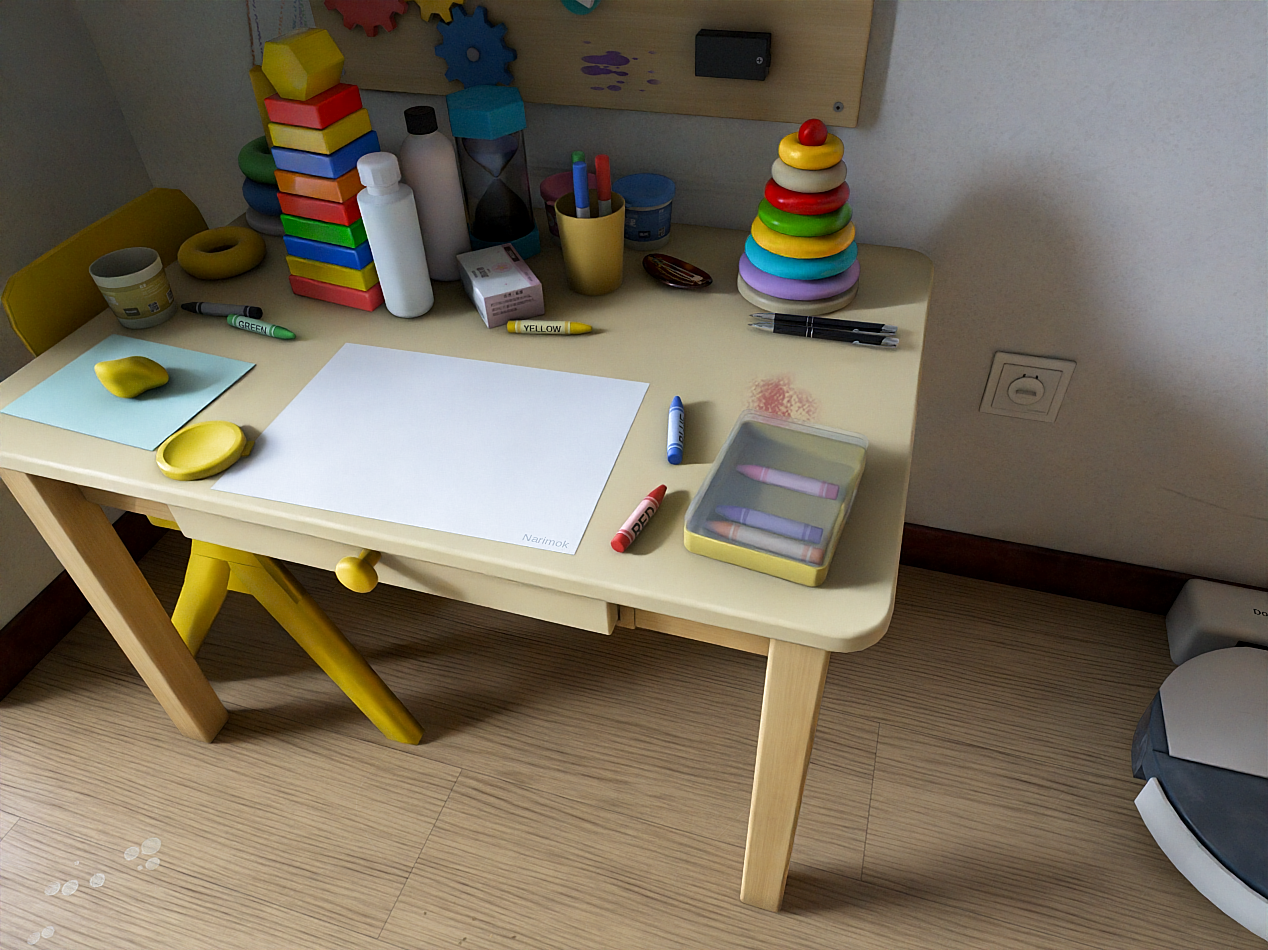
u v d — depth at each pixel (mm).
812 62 832
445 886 915
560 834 954
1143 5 739
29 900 918
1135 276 887
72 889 925
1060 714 1045
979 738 1025
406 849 946
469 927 884
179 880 929
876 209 921
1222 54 744
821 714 1055
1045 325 949
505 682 1104
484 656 1135
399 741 1044
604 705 1074
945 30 794
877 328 797
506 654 1136
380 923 890
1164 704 959
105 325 857
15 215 1022
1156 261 871
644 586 584
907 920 876
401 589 1225
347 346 814
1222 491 1017
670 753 1023
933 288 960
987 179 868
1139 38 755
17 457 709
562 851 939
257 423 731
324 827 968
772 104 868
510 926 884
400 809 981
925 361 1021
